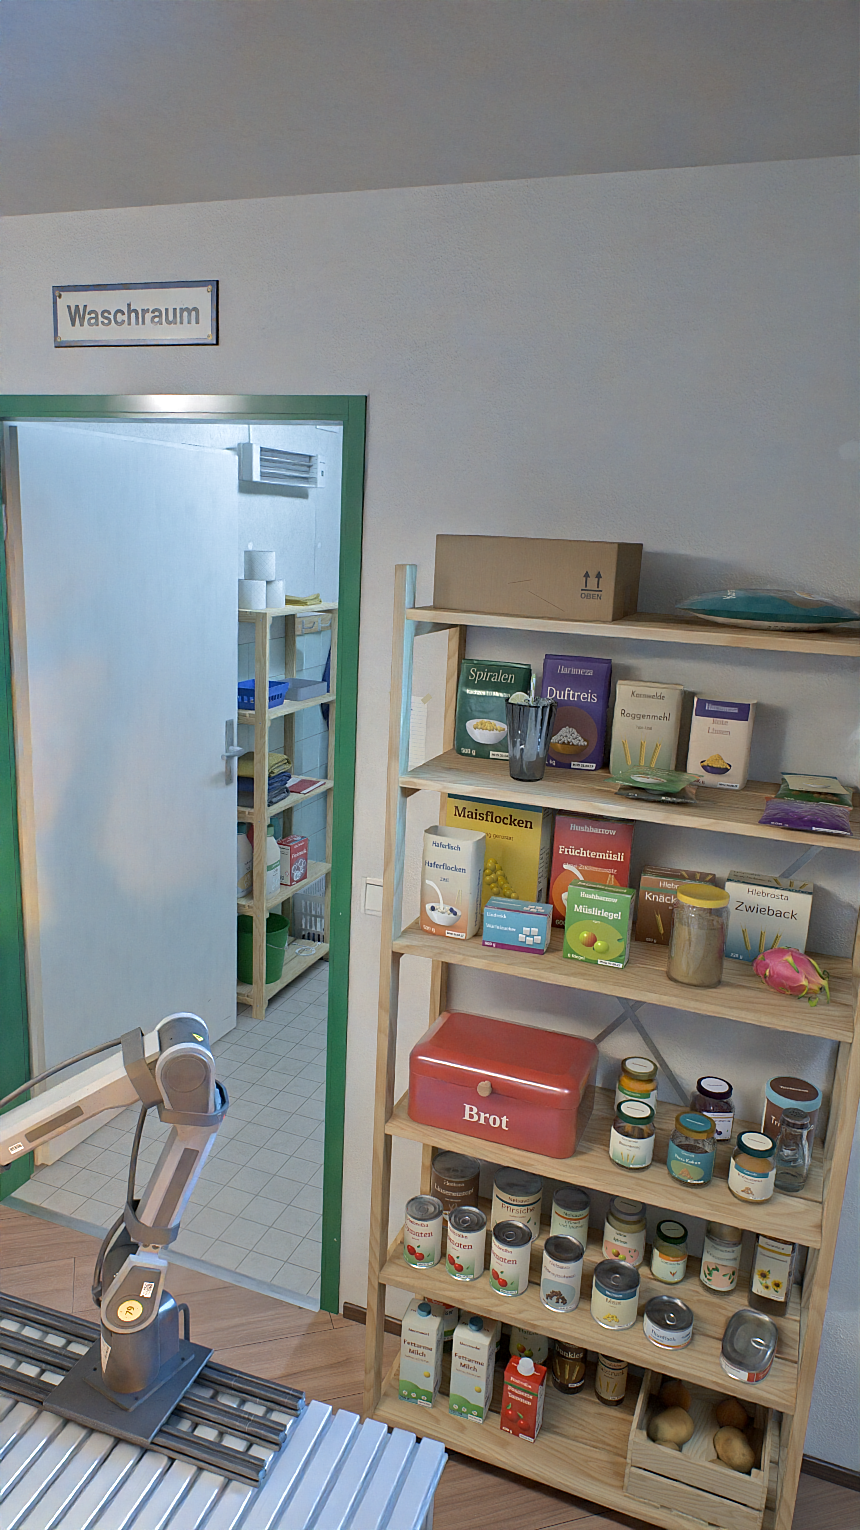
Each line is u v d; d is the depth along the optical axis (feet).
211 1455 3.655
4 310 7.292
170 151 5.693
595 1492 6.266
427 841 6.014
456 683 6.470
